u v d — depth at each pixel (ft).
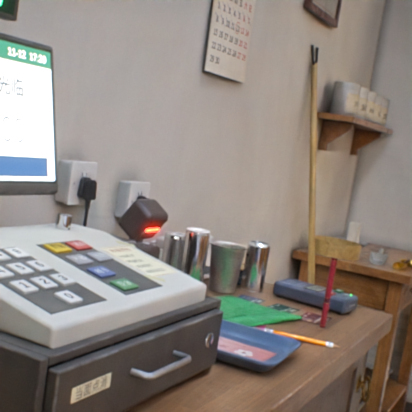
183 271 4.963
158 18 5.358
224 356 3.531
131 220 4.681
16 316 2.391
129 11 5.006
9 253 2.803
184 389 3.130
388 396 10.217
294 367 3.685
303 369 3.675
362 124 9.287
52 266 2.857
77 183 4.647
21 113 3.409
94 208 5.082
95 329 2.550
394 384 10.809
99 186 5.086
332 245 9.062
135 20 5.093
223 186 6.979
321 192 9.934
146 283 3.052
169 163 5.931
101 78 4.862
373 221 11.268
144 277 3.119
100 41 4.773
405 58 10.956
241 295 5.150
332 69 9.335
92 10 4.634
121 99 5.125
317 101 9.037
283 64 7.774
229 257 5.068
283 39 7.638
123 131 5.227
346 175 10.932
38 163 3.513
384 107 10.613
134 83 5.236
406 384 10.824
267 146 7.810
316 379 3.642
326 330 4.545
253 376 3.445
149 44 5.316
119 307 2.694
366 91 9.457
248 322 4.348
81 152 4.820
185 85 5.922
